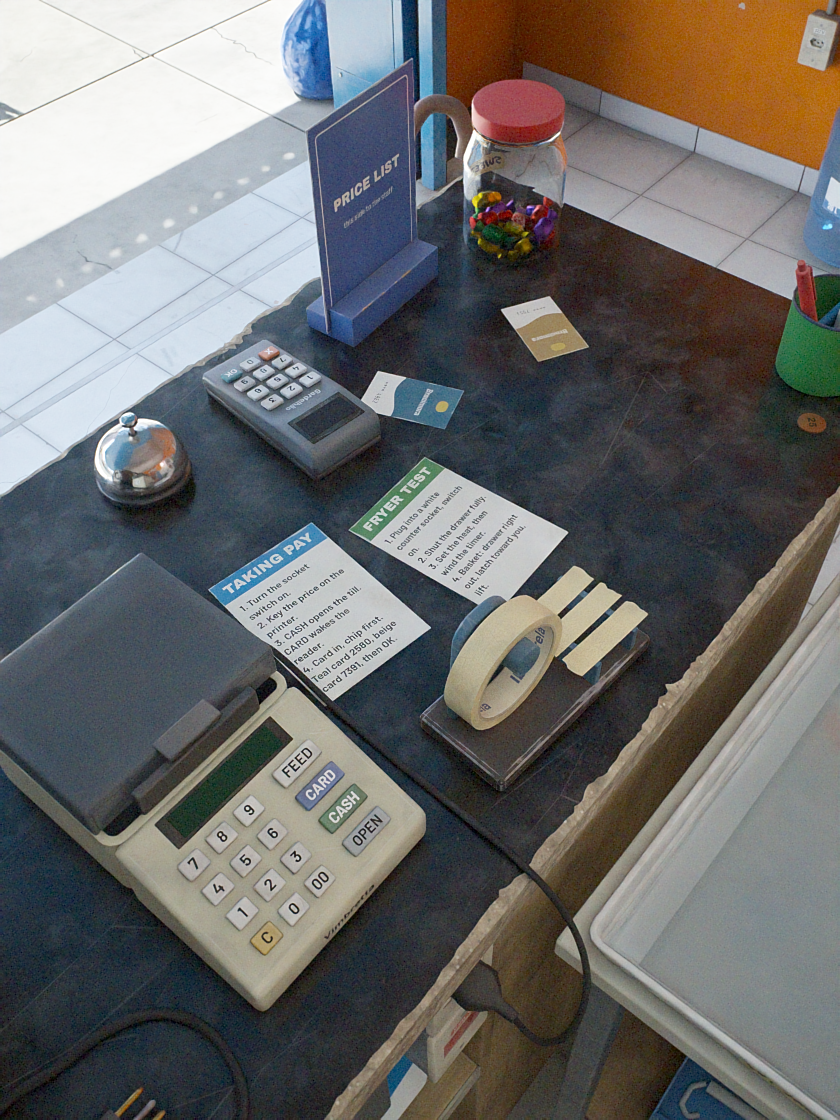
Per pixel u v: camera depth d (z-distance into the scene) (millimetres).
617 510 930
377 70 2873
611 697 814
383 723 803
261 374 998
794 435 983
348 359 1059
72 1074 655
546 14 3146
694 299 1107
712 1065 793
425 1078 1120
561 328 1081
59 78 3430
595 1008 968
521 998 1130
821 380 998
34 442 2409
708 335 1072
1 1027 673
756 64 2831
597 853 1055
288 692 732
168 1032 669
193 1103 644
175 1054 661
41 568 901
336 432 946
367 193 1022
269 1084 649
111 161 3122
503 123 1037
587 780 771
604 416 1003
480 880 726
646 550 902
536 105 1056
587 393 1022
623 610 813
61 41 3584
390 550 906
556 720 784
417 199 2975
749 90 2886
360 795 707
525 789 768
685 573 886
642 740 793
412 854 739
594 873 1099
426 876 729
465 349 1065
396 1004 677
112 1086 650
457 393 1024
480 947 713
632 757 794
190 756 683
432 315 1099
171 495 939
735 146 3003
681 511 928
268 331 1088
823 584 2123
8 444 2407
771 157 2953
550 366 1047
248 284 2752
